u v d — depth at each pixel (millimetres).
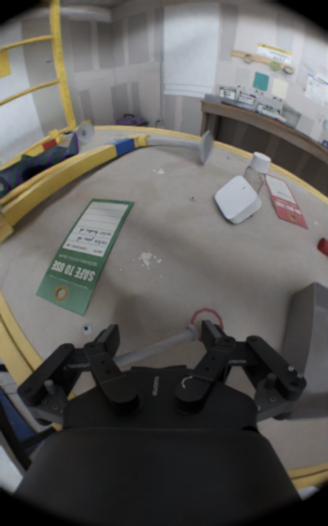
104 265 188
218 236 211
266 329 143
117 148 315
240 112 805
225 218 229
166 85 1220
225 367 70
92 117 1562
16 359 116
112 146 301
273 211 245
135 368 75
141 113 1716
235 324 150
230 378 120
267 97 814
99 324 151
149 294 169
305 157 1037
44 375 55
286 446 53
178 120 1590
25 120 879
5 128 743
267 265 186
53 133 552
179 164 320
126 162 329
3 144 839
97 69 1011
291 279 174
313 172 1081
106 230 213
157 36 598
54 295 162
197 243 204
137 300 166
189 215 231
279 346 131
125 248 200
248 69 652
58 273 178
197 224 222
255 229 219
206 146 309
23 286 169
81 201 255
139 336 146
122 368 128
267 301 161
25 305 156
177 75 1052
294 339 117
